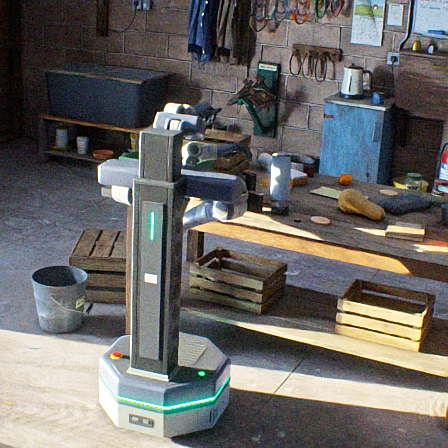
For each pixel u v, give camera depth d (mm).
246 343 4186
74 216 5812
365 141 5960
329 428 3498
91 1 7045
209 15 6497
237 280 3981
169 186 3057
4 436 3314
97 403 3592
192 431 3366
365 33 6127
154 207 3101
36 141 7673
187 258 4560
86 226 5637
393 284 4971
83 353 4001
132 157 3937
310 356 4089
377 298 3984
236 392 3740
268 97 6358
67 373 3816
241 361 4010
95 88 6598
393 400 3730
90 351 4024
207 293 4079
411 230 3452
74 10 7144
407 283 4995
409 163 6281
